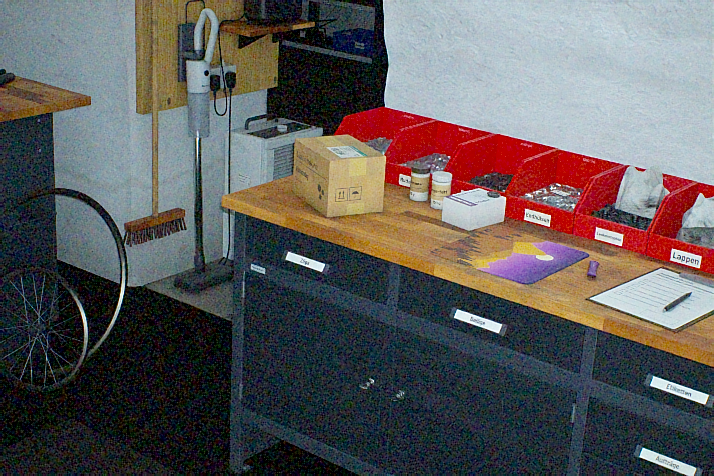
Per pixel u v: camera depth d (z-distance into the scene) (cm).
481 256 290.6
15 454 355.1
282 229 317.2
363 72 882.0
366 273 302.8
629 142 325.0
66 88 473.3
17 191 414.7
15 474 344.9
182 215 477.2
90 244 487.2
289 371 328.1
